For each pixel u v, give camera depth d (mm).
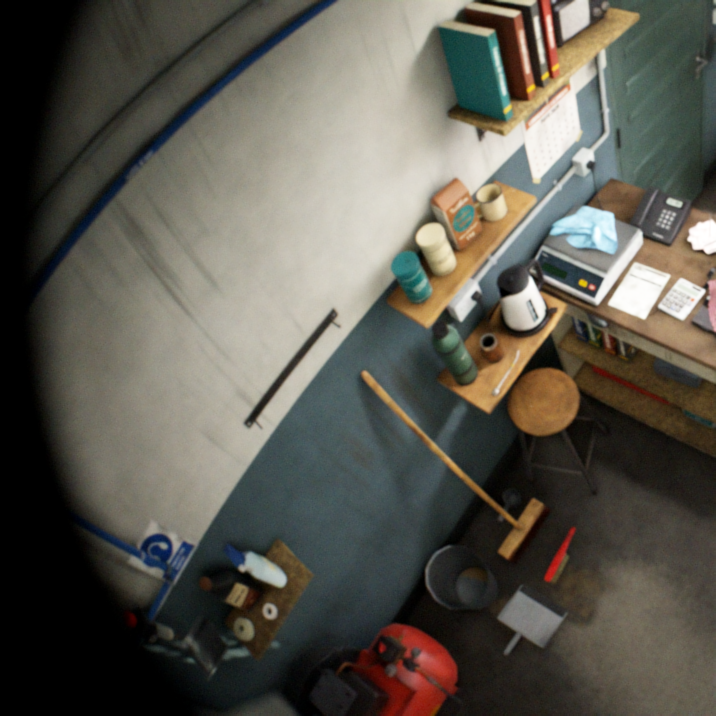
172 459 982
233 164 1000
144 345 870
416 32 1370
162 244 872
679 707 2072
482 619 2281
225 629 1177
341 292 1452
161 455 947
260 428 1201
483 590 2366
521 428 2253
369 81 1293
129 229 780
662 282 2274
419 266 1563
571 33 1784
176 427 988
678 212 2418
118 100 672
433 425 2069
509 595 2365
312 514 1532
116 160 709
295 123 1128
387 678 1656
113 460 801
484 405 1946
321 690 1370
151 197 816
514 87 1609
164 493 959
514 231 2151
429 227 1624
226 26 839
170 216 876
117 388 806
